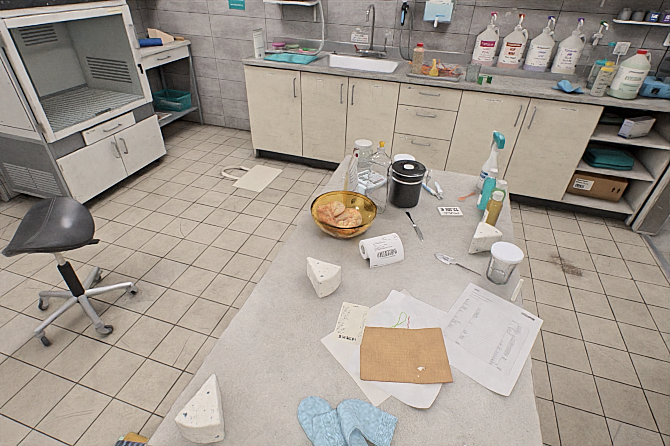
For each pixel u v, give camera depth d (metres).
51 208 1.706
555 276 2.275
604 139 2.485
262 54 3.010
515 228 2.681
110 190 2.944
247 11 3.332
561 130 2.520
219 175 3.199
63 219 1.684
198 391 0.724
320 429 0.708
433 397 0.785
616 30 2.596
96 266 2.083
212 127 4.093
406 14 2.949
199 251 2.368
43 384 1.611
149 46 3.356
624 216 2.783
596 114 2.402
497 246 1.063
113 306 1.979
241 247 2.413
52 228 1.630
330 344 0.898
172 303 2.008
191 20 3.547
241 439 0.716
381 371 0.838
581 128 2.475
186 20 3.563
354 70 2.764
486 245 1.191
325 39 3.253
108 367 1.687
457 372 0.847
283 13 3.243
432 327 0.948
